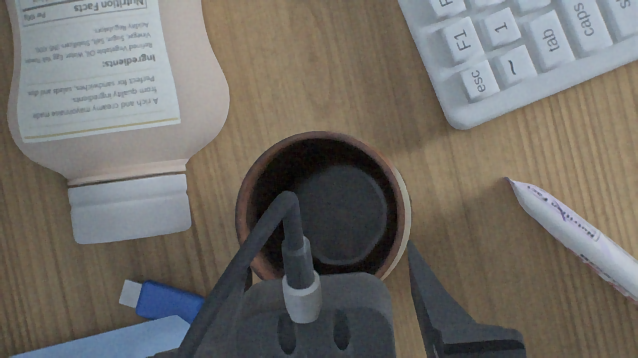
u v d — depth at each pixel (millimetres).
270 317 409
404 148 632
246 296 428
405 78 632
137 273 645
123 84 590
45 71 598
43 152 604
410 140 632
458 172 629
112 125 591
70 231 649
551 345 624
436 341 511
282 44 639
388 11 633
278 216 379
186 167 643
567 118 624
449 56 610
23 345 651
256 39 640
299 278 397
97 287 648
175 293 634
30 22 602
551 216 582
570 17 602
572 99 624
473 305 628
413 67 632
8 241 653
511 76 603
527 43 609
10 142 653
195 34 605
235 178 641
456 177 629
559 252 624
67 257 649
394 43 633
